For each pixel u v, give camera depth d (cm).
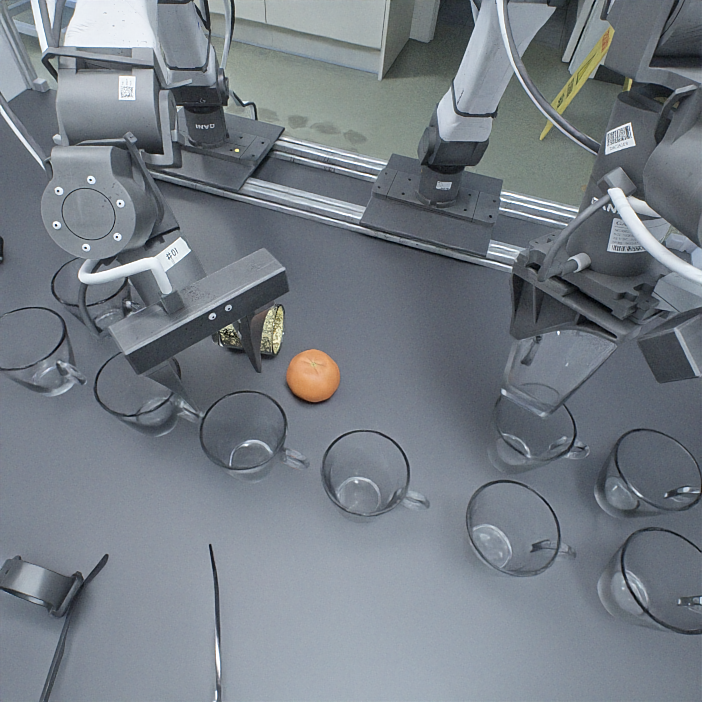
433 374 63.9
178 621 45.9
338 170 87.1
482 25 51.4
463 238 74.3
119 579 47.6
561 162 229.4
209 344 64.4
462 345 66.9
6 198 78.5
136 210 32.0
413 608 47.7
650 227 31.2
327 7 245.6
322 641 45.6
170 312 33.1
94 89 35.4
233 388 60.8
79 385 59.7
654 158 26.6
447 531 52.2
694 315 28.4
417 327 68.3
